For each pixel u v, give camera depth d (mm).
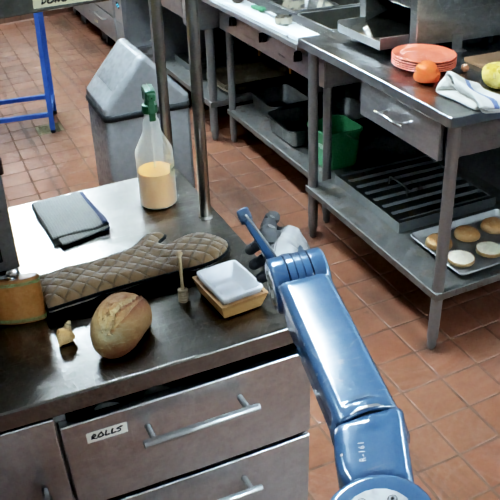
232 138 4368
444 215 2440
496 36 2974
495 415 2421
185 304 1463
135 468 1397
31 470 1297
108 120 3085
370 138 3865
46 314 1437
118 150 3170
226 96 4364
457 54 2764
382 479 723
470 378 2585
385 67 2641
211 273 1479
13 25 7096
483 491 2154
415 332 2821
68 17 7214
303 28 3152
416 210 3010
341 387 850
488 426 2383
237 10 3511
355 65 2667
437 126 2326
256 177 3981
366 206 3124
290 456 1565
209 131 4540
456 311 2919
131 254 1547
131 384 1296
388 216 2983
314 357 897
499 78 2375
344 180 3251
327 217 3531
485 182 3295
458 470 2231
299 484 1623
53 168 4190
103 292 1464
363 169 3338
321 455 2318
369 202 3093
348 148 3521
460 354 2698
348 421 816
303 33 3084
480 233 2921
